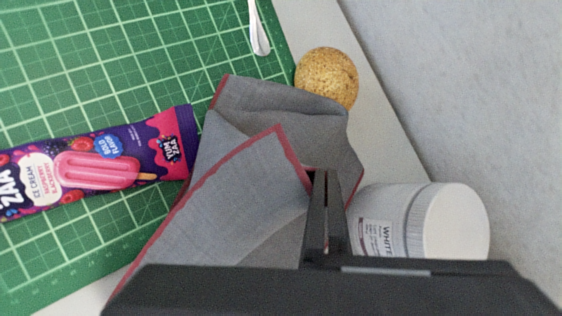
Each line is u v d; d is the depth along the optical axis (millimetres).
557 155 333
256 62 335
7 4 243
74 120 259
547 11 276
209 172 208
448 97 386
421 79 398
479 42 329
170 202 287
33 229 241
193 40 307
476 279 83
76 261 252
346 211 378
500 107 349
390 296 78
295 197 174
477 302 75
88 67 266
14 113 241
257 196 186
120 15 279
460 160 422
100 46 271
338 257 101
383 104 417
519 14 291
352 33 401
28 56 247
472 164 413
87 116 263
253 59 334
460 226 313
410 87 414
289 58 354
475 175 418
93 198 261
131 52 281
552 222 377
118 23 278
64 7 260
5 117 238
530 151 351
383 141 412
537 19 283
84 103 263
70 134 257
